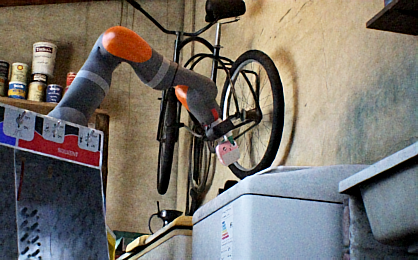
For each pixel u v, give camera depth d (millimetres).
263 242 2642
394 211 2426
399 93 3370
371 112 3570
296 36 4441
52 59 5966
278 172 2779
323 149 3966
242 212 2674
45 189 2230
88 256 2031
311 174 2746
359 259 2612
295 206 2702
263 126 4730
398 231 2419
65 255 2098
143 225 6002
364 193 2580
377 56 3580
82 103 3477
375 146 3501
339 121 3844
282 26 4646
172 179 6152
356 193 2679
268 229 2658
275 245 2648
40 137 1987
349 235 2636
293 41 4472
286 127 4418
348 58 3836
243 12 4933
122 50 3528
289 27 4548
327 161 3910
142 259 3680
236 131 5144
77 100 3474
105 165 5822
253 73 4896
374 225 2535
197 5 6305
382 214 2487
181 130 6211
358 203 2664
